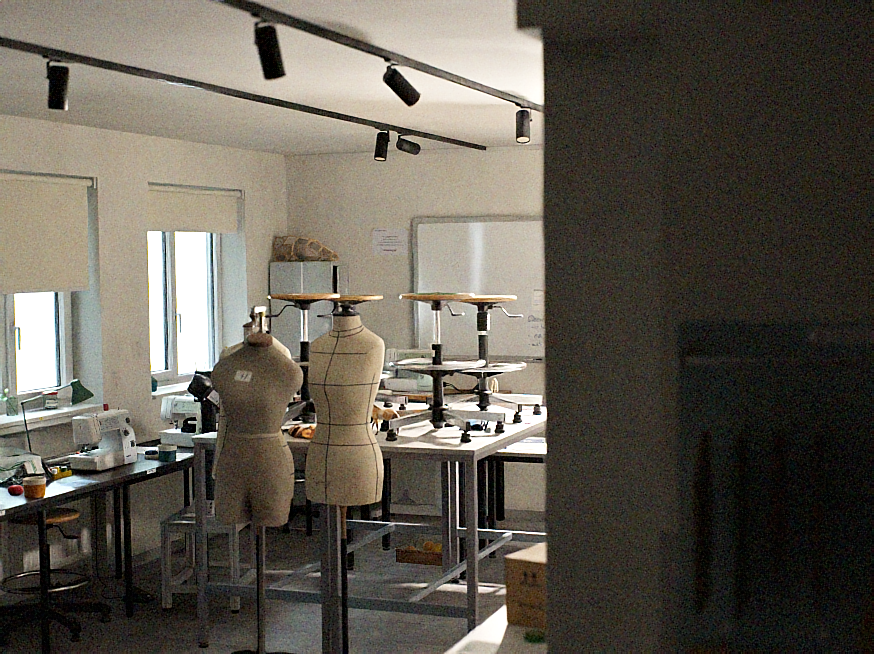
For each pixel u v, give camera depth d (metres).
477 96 6.253
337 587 5.948
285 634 6.448
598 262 2.997
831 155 2.614
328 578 5.986
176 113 6.828
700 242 2.715
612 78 2.963
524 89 6.010
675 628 2.775
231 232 9.047
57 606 6.588
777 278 2.664
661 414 2.763
